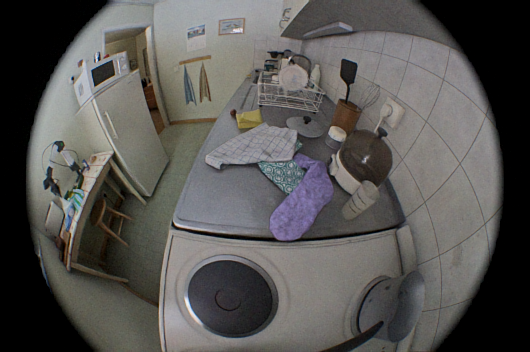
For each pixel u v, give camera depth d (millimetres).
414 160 225
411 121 213
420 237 177
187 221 250
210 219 260
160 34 726
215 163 330
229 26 918
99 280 292
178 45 1006
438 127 117
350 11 123
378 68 274
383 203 310
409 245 190
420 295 75
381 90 306
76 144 339
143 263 797
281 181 318
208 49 1179
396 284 115
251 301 171
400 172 285
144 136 970
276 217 266
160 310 129
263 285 190
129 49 938
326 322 146
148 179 1122
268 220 270
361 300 161
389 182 330
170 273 184
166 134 1940
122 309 227
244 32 1026
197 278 184
